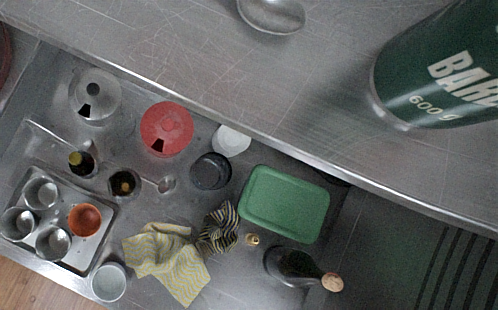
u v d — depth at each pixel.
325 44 0.306
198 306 0.806
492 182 0.291
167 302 0.807
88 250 0.821
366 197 0.754
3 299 1.625
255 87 0.301
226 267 0.817
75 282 0.813
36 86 0.851
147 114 0.767
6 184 0.841
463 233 0.540
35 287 1.632
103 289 0.796
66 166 0.847
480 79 0.236
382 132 0.296
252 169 0.766
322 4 0.311
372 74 0.298
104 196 0.838
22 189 0.837
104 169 0.846
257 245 0.823
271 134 0.296
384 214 0.679
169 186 0.835
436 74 0.250
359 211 0.752
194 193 0.839
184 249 0.802
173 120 0.758
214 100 0.300
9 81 0.754
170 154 0.778
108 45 0.306
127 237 0.825
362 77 0.302
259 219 0.744
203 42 0.307
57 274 0.815
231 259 0.819
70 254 0.820
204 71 0.303
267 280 0.813
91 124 0.830
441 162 0.293
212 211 0.833
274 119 0.298
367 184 0.295
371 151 0.294
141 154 0.851
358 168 0.293
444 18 0.252
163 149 0.756
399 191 0.290
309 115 0.298
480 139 0.295
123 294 0.809
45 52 0.816
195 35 0.307
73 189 0.839
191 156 0.850
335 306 0.692
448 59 0.242
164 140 0.754
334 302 0.699
